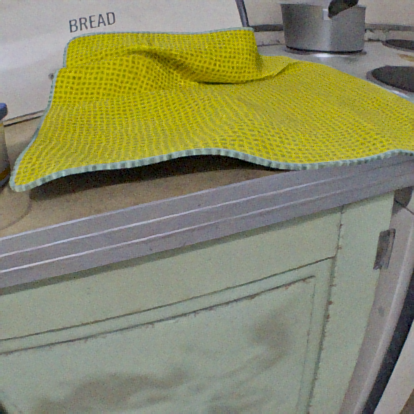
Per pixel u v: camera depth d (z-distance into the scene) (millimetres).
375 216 334
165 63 463
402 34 818
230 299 335
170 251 286
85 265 256
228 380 387
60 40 441
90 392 339
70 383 326
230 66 464
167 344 334
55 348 301
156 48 426
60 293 276
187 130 334
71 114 372
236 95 437
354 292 377
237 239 299
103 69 415
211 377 376
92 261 256
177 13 468
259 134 289
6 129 444
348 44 608
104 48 426
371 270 369
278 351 387
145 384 353
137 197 259
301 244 322
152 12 462
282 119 341
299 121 346
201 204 260
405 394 510
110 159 268
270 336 370
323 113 366
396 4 778
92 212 247
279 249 317
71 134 342
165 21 466
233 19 482
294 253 324
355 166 284
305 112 371
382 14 781
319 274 355
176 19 468
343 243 337
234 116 314
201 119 344
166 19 466
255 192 268
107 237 251
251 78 482
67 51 435
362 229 337
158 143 316
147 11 461
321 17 584
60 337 302
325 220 318
